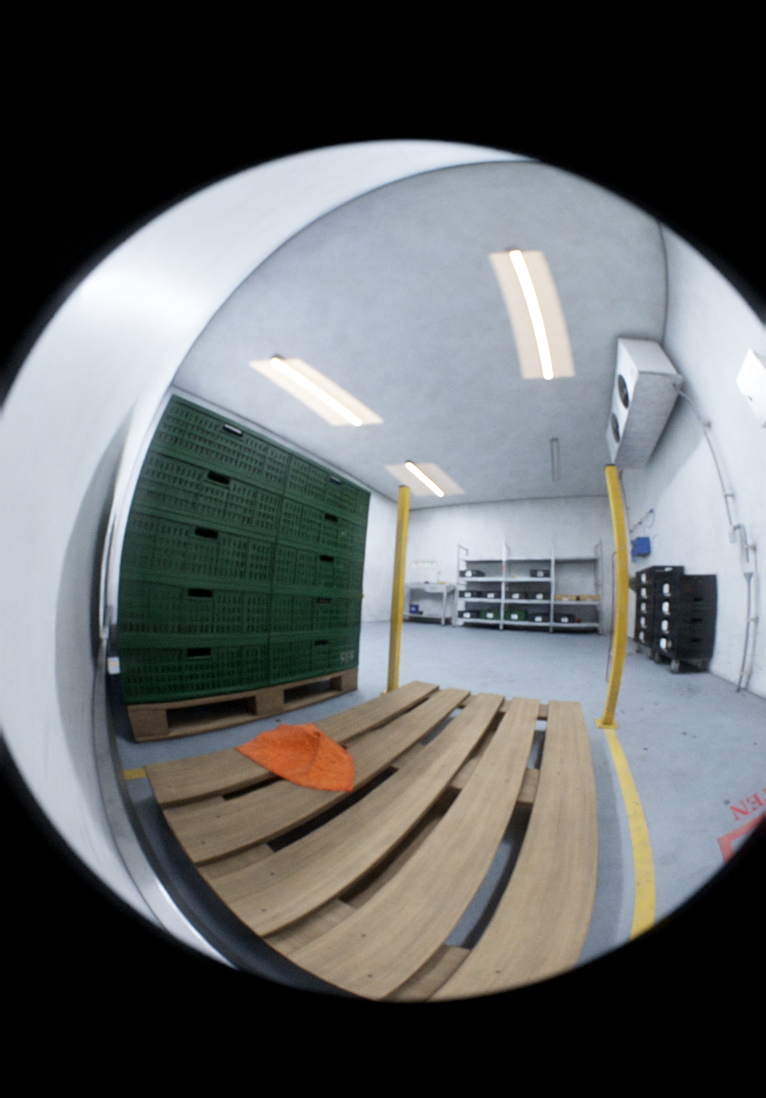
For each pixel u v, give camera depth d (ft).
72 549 0.675
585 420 8.480
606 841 0.844
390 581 20.570
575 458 11.588
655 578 6.129
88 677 1.008
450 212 1.661
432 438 11.874
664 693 3.317
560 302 3.681
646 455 6.864
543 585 16.884
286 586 3.486
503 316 4.758
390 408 9.747
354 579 5.072
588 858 0.561
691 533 5.027
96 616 1.958
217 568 2.610
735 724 1.203
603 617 12.968
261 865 0.581
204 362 5.723
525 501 18.076
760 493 1.615
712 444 3.007
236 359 6.086
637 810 1.012
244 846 0.677
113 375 0.425
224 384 7.190
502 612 16.131
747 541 2.307
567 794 1.195
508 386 7.714
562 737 2.053
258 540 3.117
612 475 3.173
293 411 9.683
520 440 11.076
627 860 0.540
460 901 0.496
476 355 6.511
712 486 3.495
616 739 2.347
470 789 1.447
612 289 2.462
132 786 0.850
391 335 5.962
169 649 2.042
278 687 3.266
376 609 18.981
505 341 5.694
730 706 1.682
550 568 16.758
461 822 1.104
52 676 0.291
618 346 4.112
